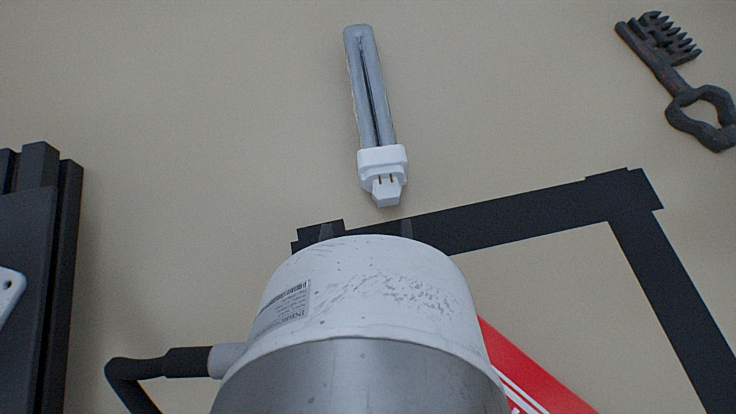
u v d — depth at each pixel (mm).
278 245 276
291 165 302
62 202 275
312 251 130
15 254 228
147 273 270
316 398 71
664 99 319
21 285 217
